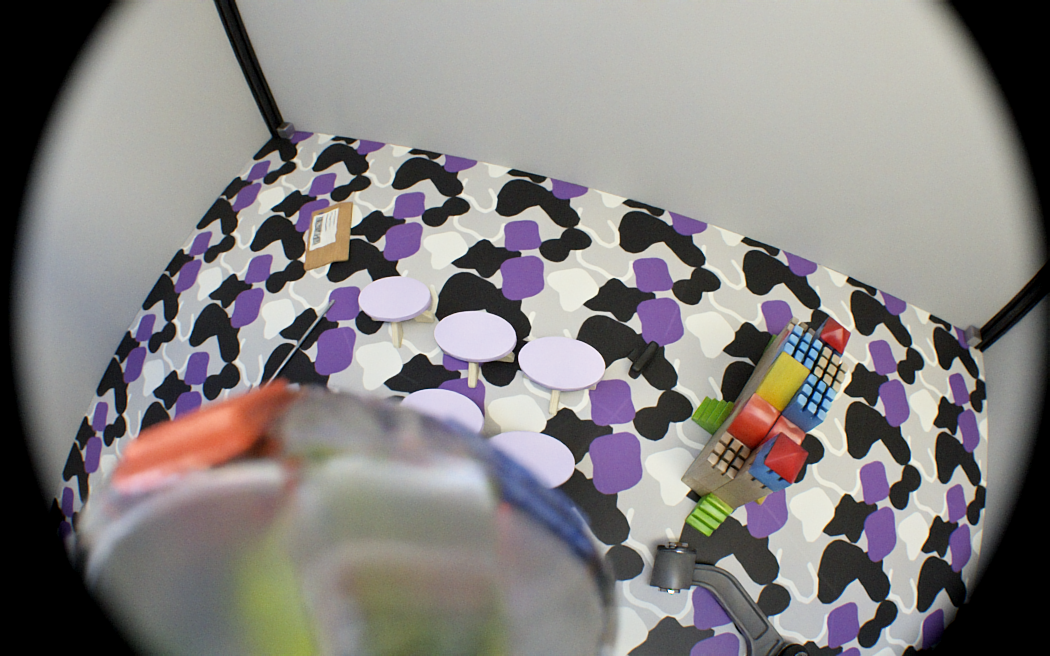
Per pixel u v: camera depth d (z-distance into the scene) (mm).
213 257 715
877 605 386
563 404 564
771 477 348
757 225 655
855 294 624
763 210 626
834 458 501
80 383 539
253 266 697
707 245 677
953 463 464
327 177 793
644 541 475
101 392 579
